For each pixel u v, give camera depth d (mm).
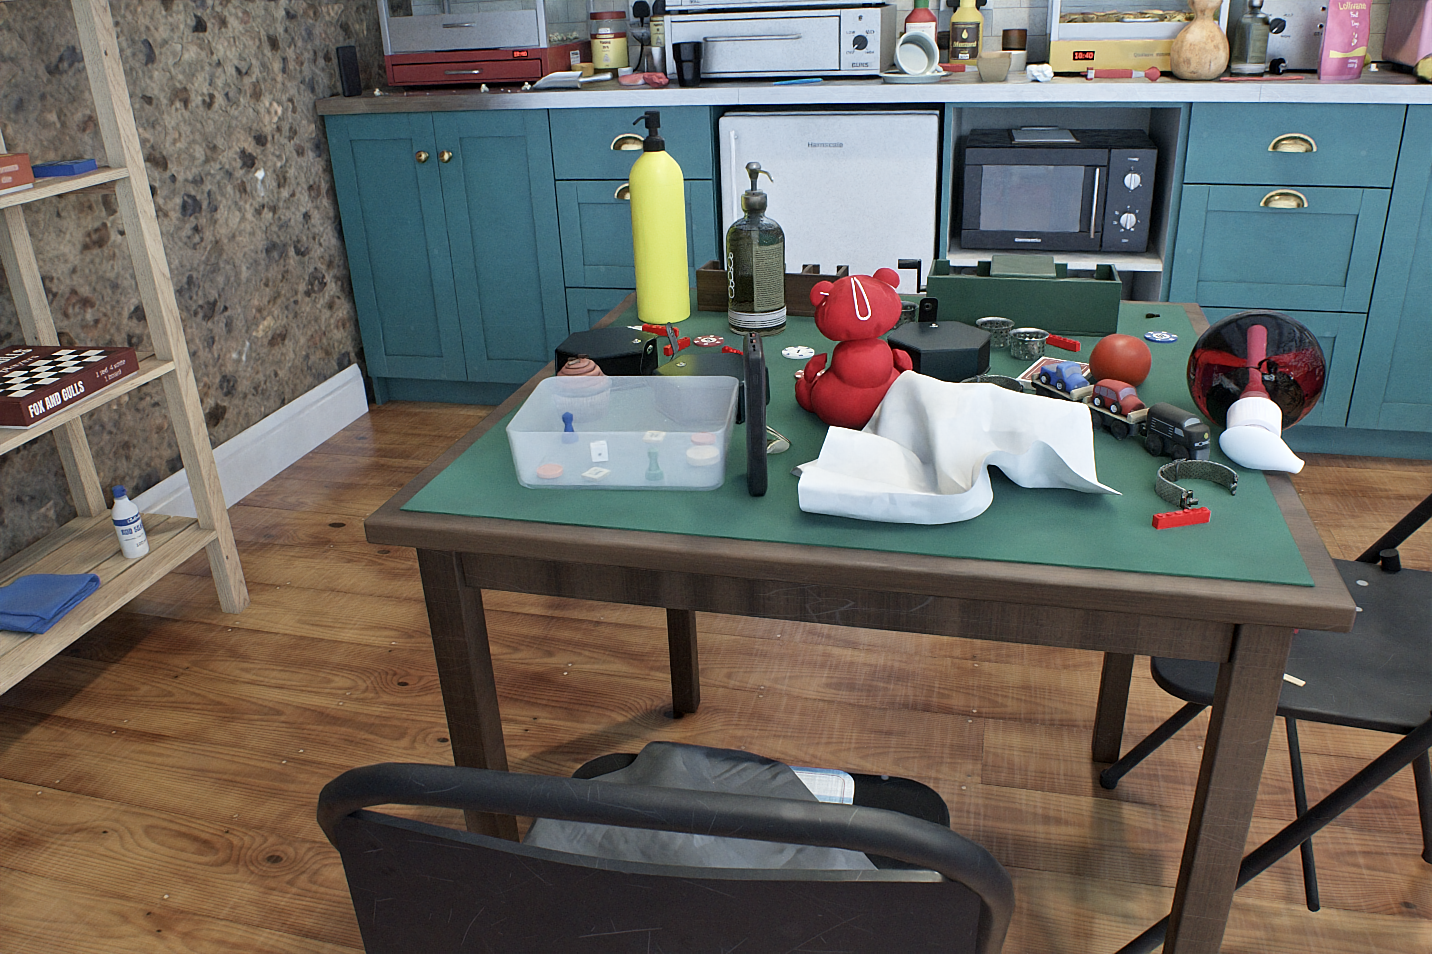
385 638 2146
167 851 1618
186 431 2083
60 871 1583
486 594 2288
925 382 971
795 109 2790
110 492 2395
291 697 1974
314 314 3093
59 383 1773
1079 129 2915
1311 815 1122
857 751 1774
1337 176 2419
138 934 1469
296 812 1690
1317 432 2731
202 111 2590
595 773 1064
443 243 3065
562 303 3048
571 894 577
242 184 2749
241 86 2722
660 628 2140
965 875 531
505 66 2960
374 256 3147
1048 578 816
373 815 607
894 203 2715
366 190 3067
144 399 2480
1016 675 1944
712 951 576
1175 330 1346
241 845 1626
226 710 1944
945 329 1242
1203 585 796
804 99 2630
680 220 1414
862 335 1044
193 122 2564
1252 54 2440
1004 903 555
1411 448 2686
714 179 2814
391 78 3061
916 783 1030
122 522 2036
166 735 1882
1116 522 889
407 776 566
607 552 903
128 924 1486
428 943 633
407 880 614
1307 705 1105
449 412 3288
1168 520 873
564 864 569
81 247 2270
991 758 1742
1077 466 964
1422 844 1513
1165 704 1845
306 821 1671
